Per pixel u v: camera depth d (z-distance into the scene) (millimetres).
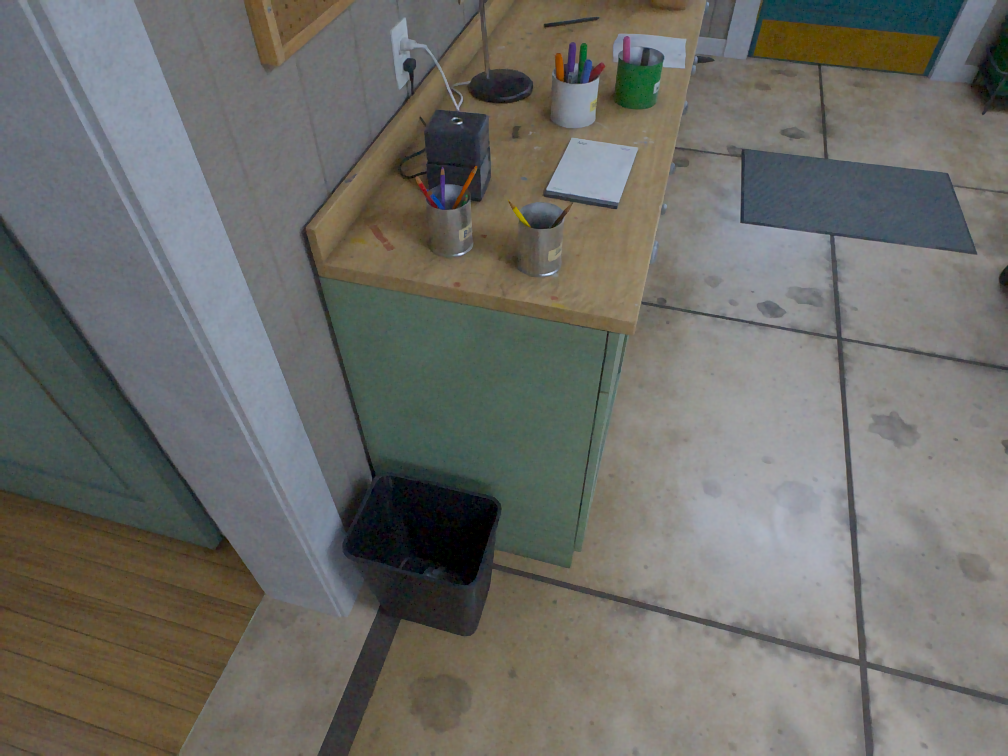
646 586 1668
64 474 1635
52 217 767
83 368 1189
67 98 627
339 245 1141
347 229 1166
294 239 1064
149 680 1523
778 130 3176
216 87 820
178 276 794
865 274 2467
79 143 667
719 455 1931
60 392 1275
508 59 1631
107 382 1251
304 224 1085
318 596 1539
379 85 1244
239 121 873
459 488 1443
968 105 3333
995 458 1920
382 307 1149
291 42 901
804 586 1666
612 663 1544
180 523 1642
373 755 1420
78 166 692
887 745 1428
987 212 2725
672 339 2246
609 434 1982
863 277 2456
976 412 2032
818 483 1866
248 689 1509
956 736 1440
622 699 1492
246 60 862
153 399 1035
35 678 1527
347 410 1408
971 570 1692
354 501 1555
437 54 1490
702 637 1583
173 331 875
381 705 1486
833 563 1707
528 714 1472
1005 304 2355
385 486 1493
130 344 930
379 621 1614
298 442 1178
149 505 1608
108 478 1557
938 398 2070
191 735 1447
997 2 3215
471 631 1561
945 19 3324
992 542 1744
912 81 3512
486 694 1500
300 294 1118
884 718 1464
